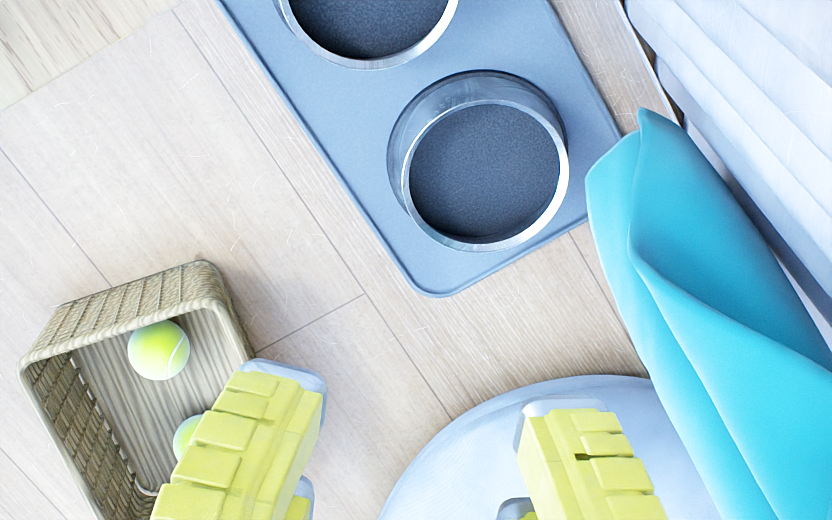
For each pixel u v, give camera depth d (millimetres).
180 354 1383
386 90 1323
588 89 1345
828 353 902
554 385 1441
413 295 1446
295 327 1449
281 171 1357
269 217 1381
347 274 1424
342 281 1428
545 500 265
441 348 1483
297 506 289
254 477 250
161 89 1301
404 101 1330
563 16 1309
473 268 1433
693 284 992
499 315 1470
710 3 827
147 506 1502
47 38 454
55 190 1341
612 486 260
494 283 1449
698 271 1003
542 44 1317
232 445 256
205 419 262
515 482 1389
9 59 457
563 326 1486
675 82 1273
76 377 1418
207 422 261
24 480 1509
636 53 1336
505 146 1355
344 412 1511
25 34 453
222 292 1349
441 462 1429
